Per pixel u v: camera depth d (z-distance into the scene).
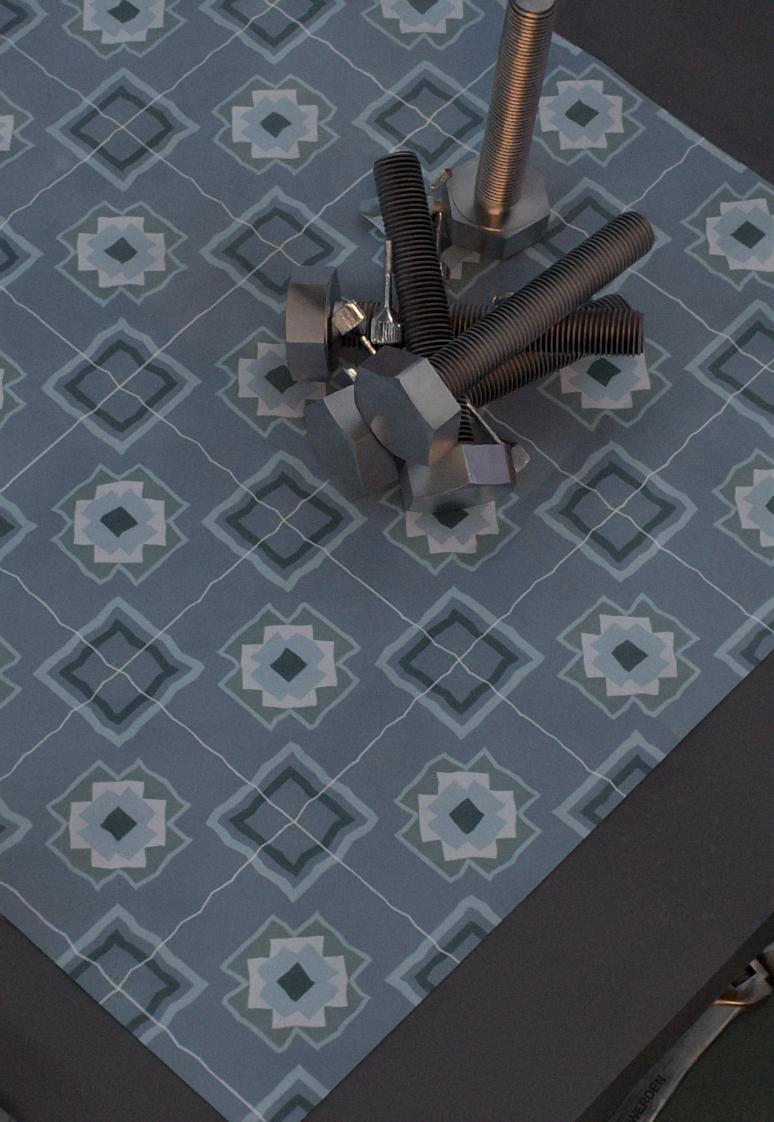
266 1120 1.071
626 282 1.241
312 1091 1.077
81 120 1.279
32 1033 1.087
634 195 1.262
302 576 1.175
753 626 1.166
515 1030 1.089
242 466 1.199
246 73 1.292
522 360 1.198
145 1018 1.089
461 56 1.297
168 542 1.183
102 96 1.285
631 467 1.198
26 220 1.253
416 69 1.293
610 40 1.302
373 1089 1.078
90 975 1.097
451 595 1.171
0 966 1.100
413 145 1.274
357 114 1.282
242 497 1.193
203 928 1.106
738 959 1.116
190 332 1.227
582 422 1.209
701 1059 1.742
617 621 1.166
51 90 1.288
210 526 1.186
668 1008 1.093
